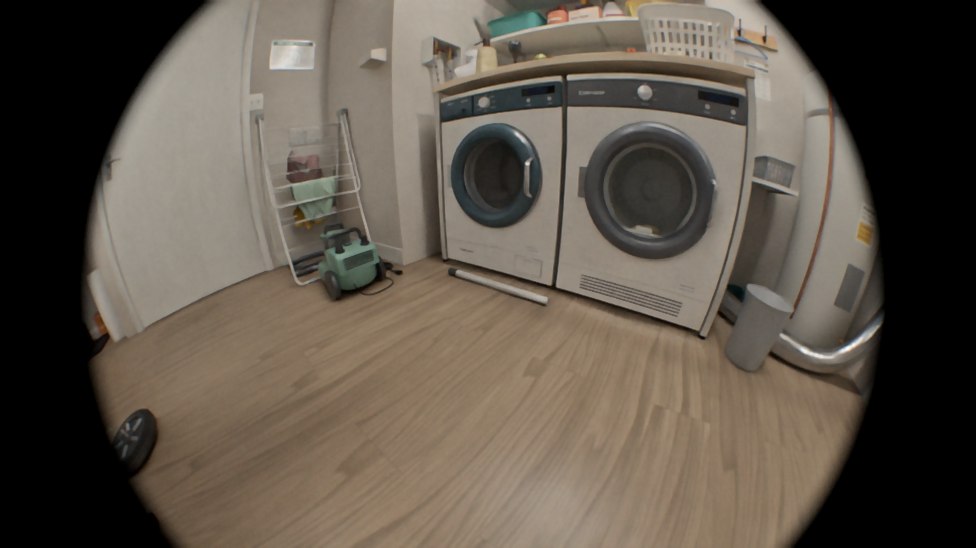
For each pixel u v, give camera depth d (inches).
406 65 36.51
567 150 31.00
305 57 39.91
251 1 18.46
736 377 20.33
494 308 36.85
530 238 40.28
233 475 11.49
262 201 47.96
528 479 15.15
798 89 13.43
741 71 11.91
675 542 8.55
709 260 24.40
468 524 12.24
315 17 34.80
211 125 29.71
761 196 29.89
